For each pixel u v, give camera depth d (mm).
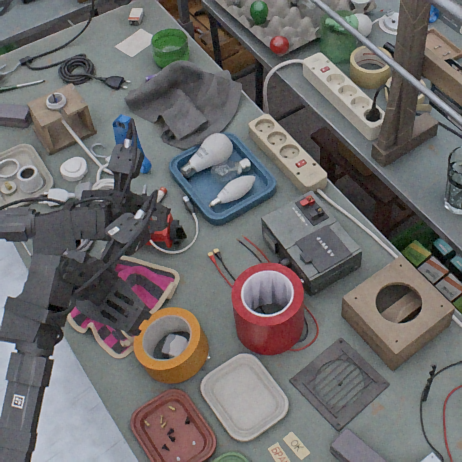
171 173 1453
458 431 1118
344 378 1171
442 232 1404
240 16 1816
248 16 1835
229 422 1103
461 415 1138
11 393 817
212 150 1454
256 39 1782
